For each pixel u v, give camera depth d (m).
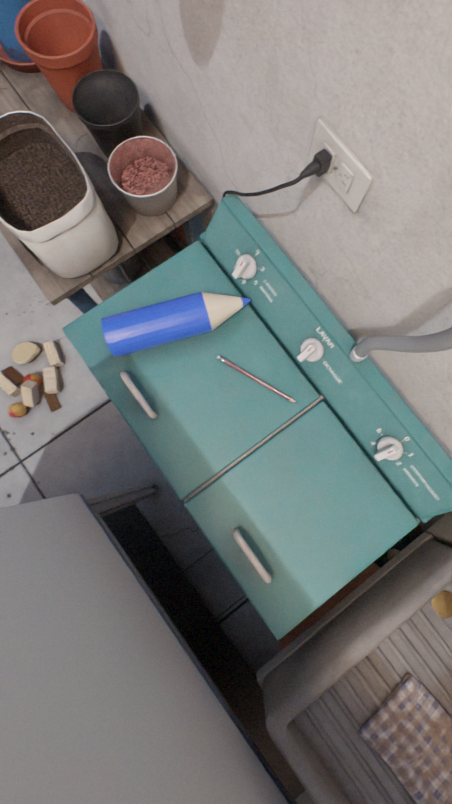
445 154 0.389
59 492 1.553
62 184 0.802
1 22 0.900
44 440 1.587
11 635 0.428
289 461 0.750
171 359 0.779
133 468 1.576
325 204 0.612
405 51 0.360
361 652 0.691
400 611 0.705
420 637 0.791
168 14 0.657
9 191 0.800
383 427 0.706
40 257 0.814
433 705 0.761
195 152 0.924
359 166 0.492
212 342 0.788
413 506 0.731
